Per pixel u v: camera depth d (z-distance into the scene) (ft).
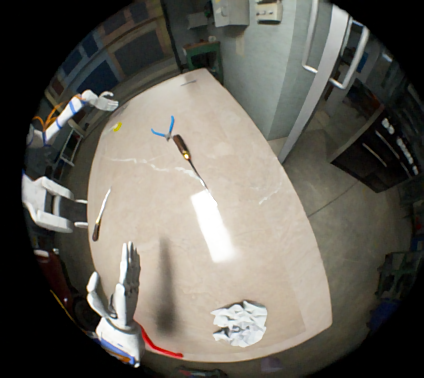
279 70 1.659
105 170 1.168
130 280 0.375
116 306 0.185
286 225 0.865
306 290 0.646
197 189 0.993
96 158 1.310
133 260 0.466
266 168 1.029
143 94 1.844
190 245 0.847
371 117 1.198
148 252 0.823
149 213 0.942
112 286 0.629
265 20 0.689
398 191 2.521
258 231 0.860
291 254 0.784
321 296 0.586
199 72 1.906
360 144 2.043
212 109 1.323
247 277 0.744
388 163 1.560
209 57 5.187
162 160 1.115
